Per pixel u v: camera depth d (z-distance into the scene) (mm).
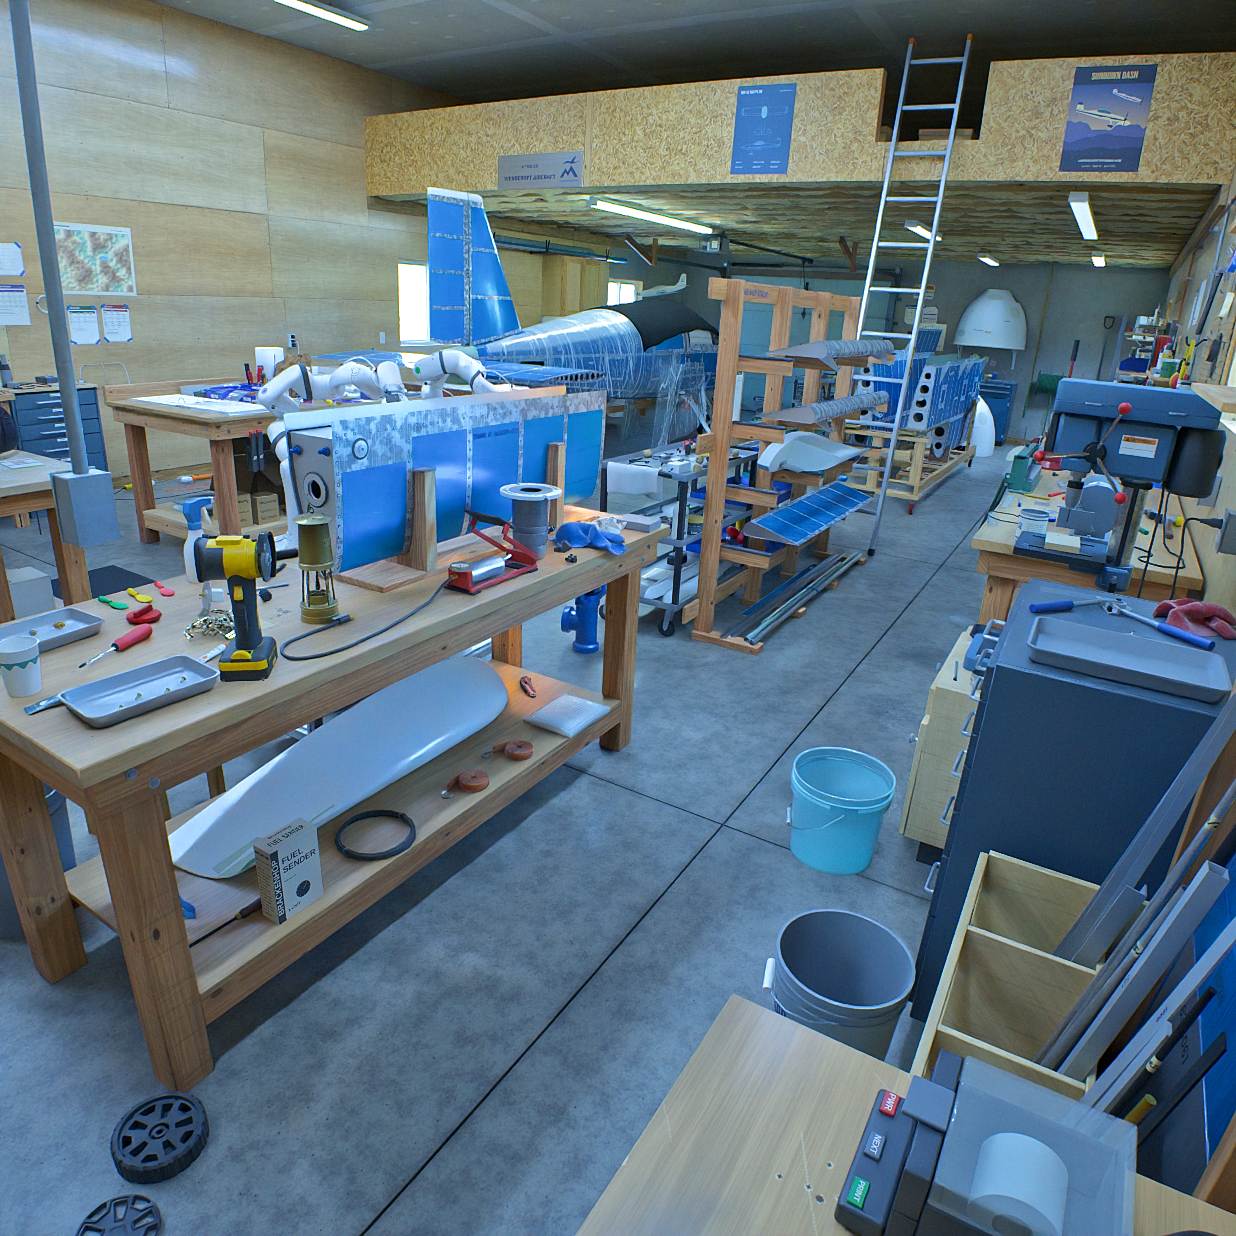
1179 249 8272
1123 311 10749
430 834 2190
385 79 7872
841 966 1869
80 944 1929
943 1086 647
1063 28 5538
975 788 1625
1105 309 10853
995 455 10739
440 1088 1709
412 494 2144
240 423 4574
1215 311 3793
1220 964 1154
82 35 5553
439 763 2526
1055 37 5731
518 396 2695
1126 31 5460
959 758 1987
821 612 4636
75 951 1921
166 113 6200
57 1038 1746
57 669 1574
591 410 2779
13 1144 1507
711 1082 755
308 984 1952
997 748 1580
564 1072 1765
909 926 2252
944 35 5916
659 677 3716
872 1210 618
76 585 3448
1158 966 1004
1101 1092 1008
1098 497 2653
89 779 1271
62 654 1639
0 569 3171
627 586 2848
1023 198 5827
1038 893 1536
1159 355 5905
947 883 1712
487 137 7129
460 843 2509
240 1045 1773
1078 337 11116
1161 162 4749
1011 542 2743
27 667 1448
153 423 4749
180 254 6582
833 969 1878
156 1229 1388
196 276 6744
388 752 2376
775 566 5432
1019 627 1731
